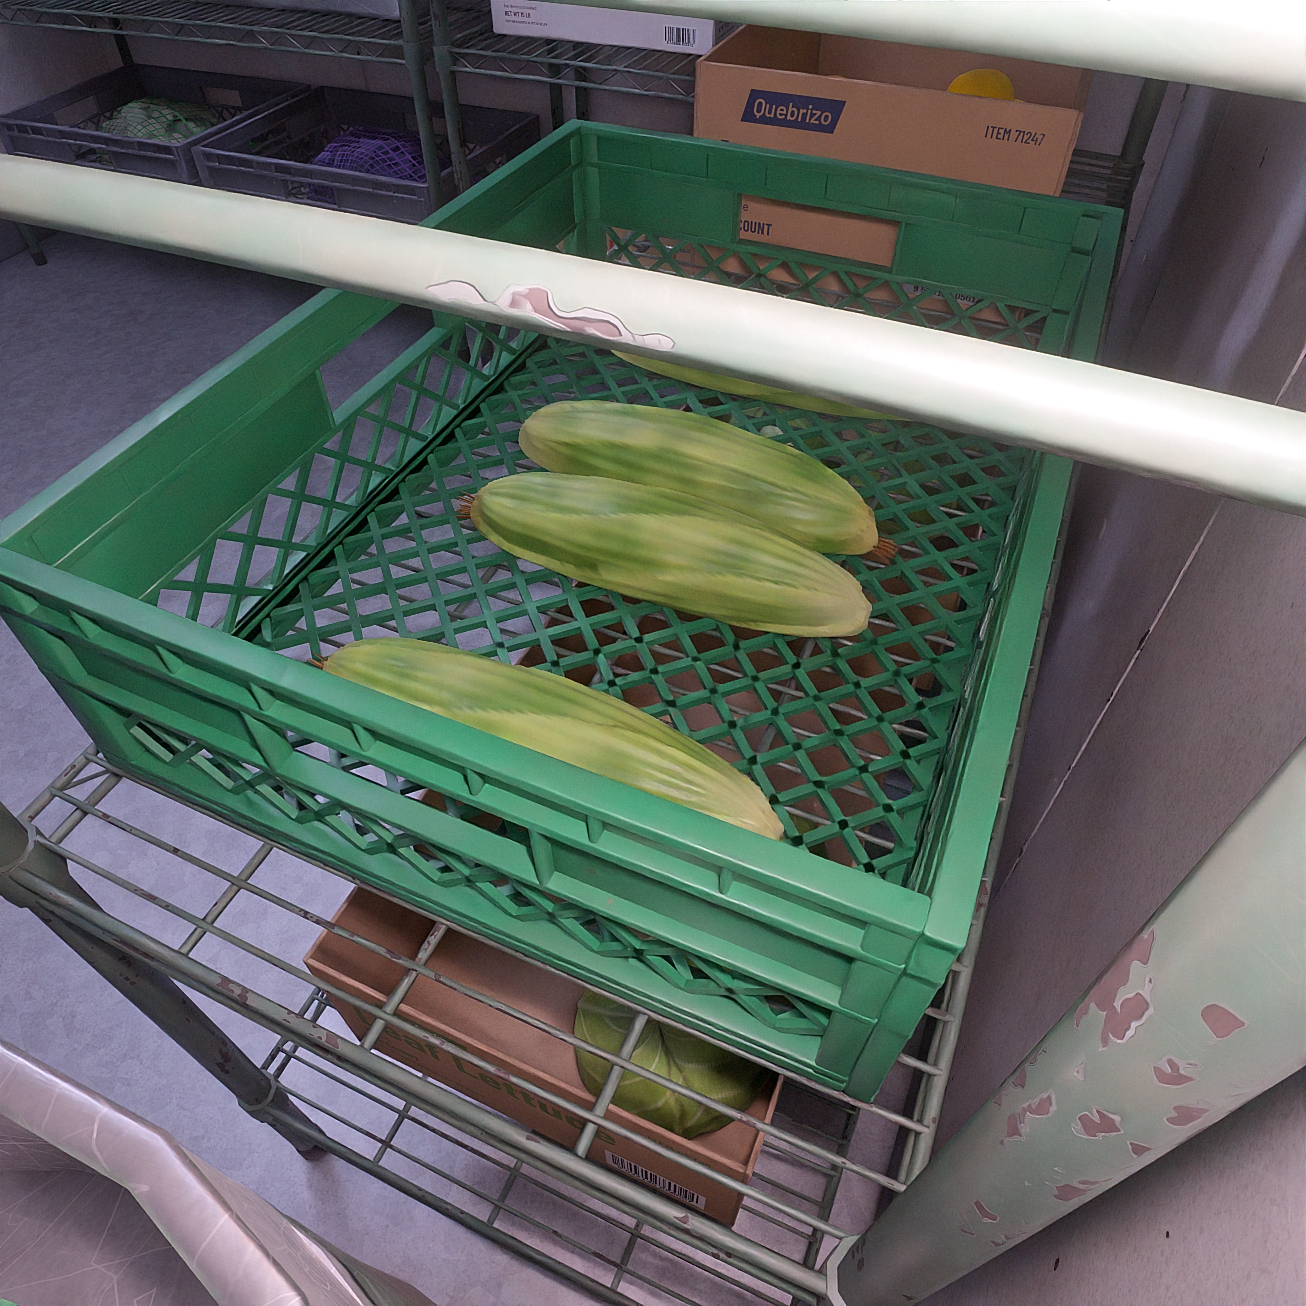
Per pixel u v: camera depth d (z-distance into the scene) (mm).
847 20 55
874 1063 326
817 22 56
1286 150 585
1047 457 398
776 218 787
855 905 257
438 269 81
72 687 406
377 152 1683
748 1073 638
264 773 397
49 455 1582
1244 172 715
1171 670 487
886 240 765
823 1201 692
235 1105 871
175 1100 873
